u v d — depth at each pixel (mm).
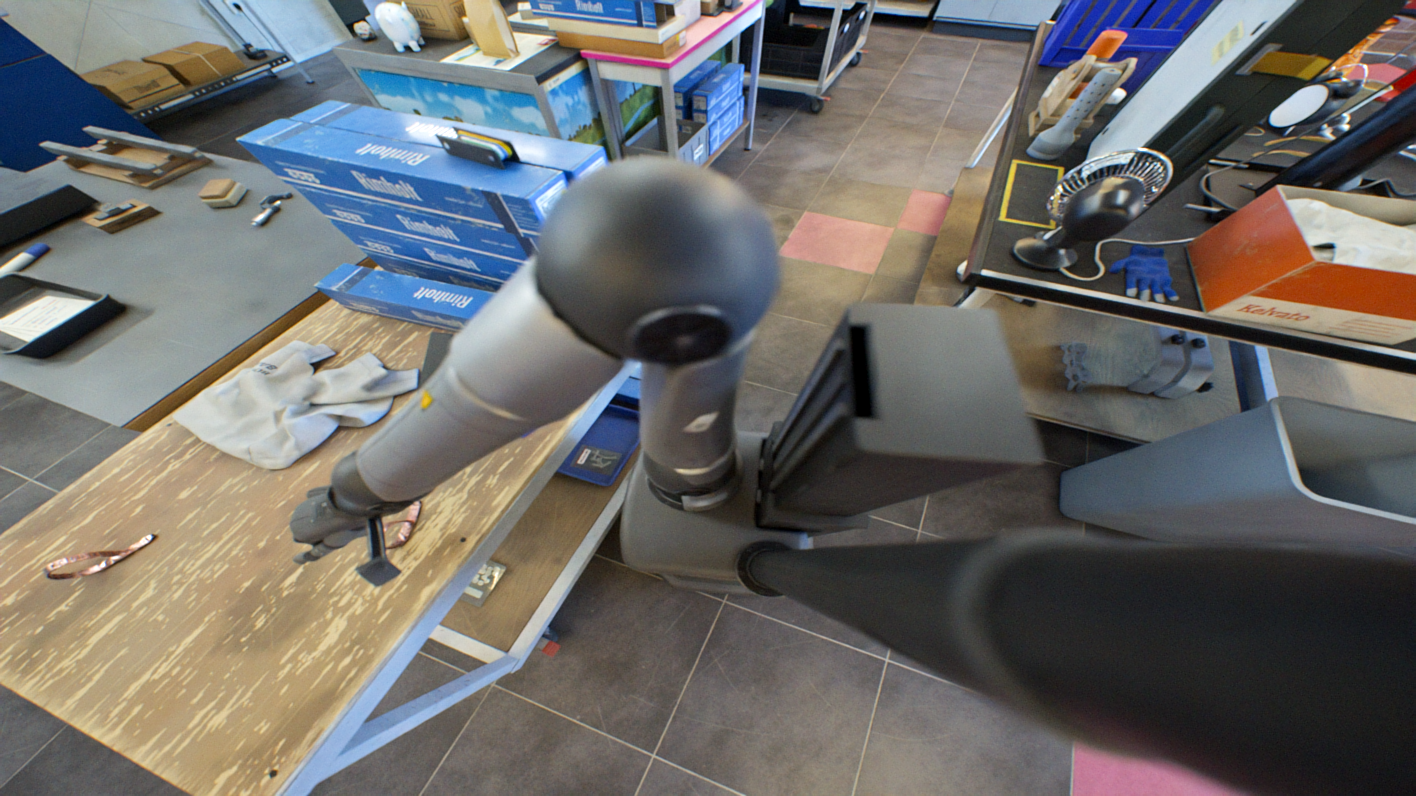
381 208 614
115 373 704
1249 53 603
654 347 153
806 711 1066
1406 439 862
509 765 1014
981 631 80
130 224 921
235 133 2697
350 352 736
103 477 613
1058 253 831
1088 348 1471
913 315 249
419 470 275
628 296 129
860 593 140
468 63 1426
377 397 667
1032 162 1065
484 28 1375
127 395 679
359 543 559
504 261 643
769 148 2543
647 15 1333
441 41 1535
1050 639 66
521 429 229
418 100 1622
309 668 484
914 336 240
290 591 528
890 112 2777
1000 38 3431
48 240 897
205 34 2836
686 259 124
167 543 561
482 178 512
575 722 1058
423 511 582
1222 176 997
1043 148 1050
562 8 1392
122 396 678
